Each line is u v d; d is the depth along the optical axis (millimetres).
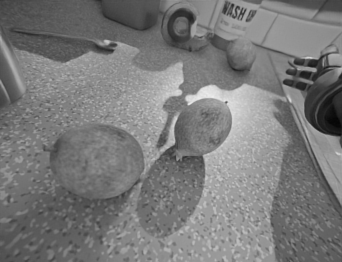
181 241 134
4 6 316
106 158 109
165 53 354
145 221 138
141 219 138
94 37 329
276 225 161
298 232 162
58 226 124
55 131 175
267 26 501
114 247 123
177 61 343
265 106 301
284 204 178
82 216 131
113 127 126
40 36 286
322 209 185
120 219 135
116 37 351
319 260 151
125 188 125
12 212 125
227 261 133
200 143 162
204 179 176
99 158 108
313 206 184
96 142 110
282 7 472
